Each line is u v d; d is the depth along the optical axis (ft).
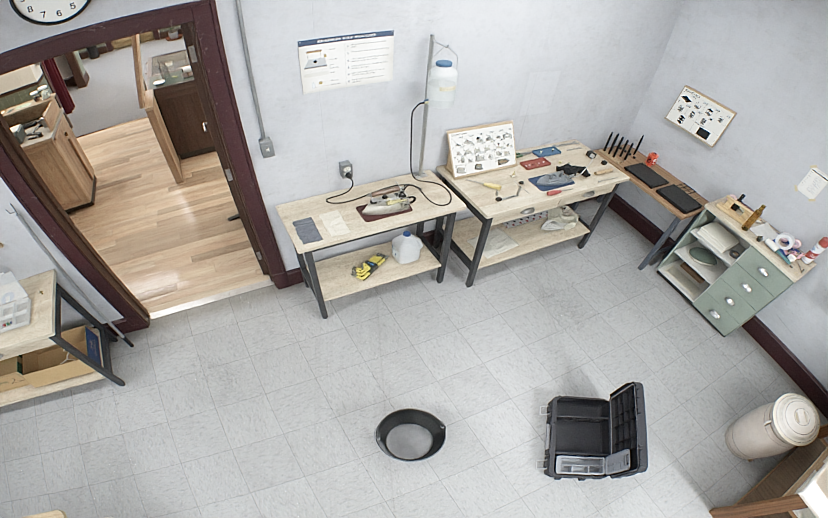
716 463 6.795
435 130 7.770
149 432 6.889
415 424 7.478
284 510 6.152
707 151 8.608
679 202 8.770
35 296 5.790
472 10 5.899
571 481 6.717
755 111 7.110
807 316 7.513
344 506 6.301
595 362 8.547
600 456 6.988
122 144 13.759
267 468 6.685
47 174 9.599
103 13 3.742
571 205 12.152
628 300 9.760
